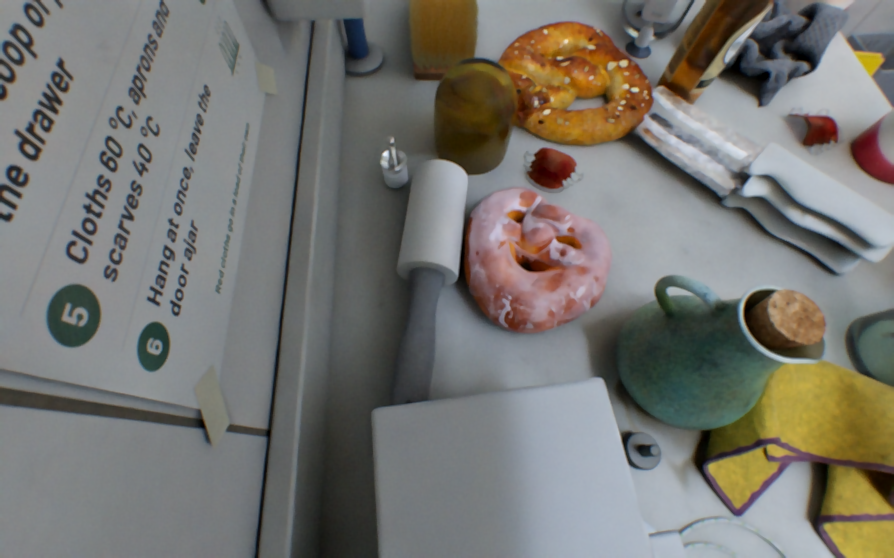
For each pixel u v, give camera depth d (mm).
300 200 319
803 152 435
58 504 111
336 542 285
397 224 392
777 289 232
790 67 446
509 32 509
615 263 378
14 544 99
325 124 360
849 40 1196
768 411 285
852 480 290
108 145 131
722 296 365
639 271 375
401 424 216
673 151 423
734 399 258
